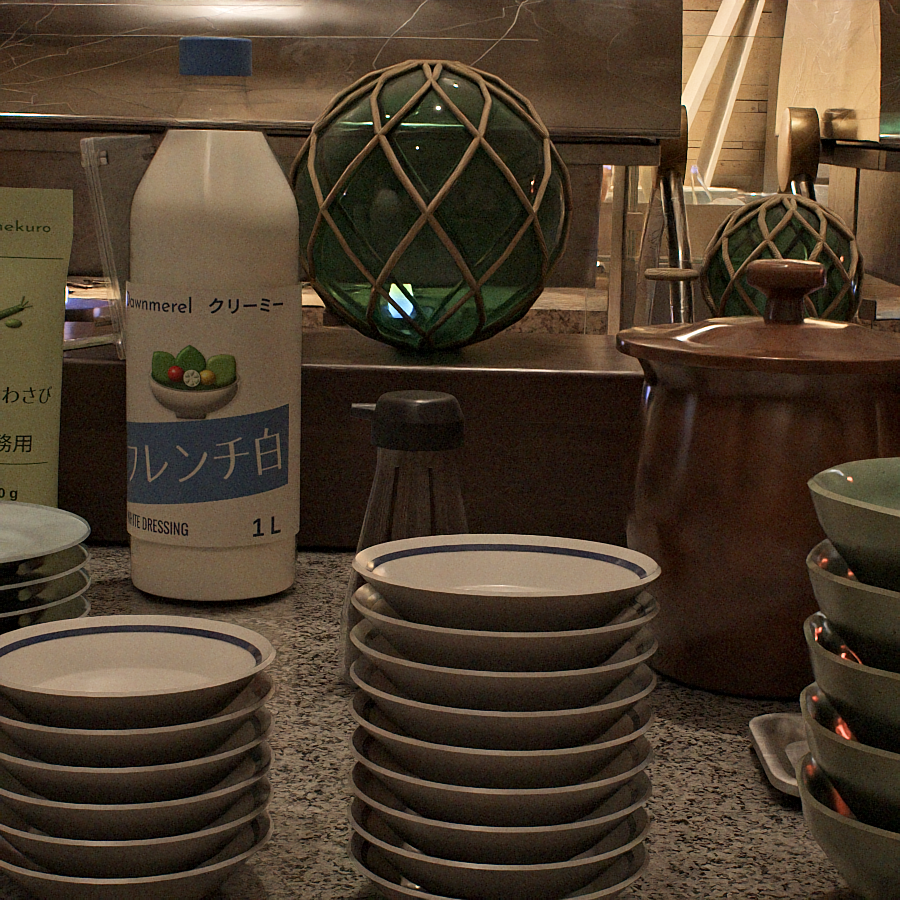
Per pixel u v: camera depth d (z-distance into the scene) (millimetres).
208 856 573
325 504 1053
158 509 926
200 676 604
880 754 532
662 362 786
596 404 1044
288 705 781
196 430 914
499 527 1055
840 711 556
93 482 1052
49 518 772
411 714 542
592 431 1046
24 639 603
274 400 926
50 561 743
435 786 537
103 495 1053
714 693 812
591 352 1121
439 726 540
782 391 773
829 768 553
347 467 1050
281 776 697
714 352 773
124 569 1005
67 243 956
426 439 785
